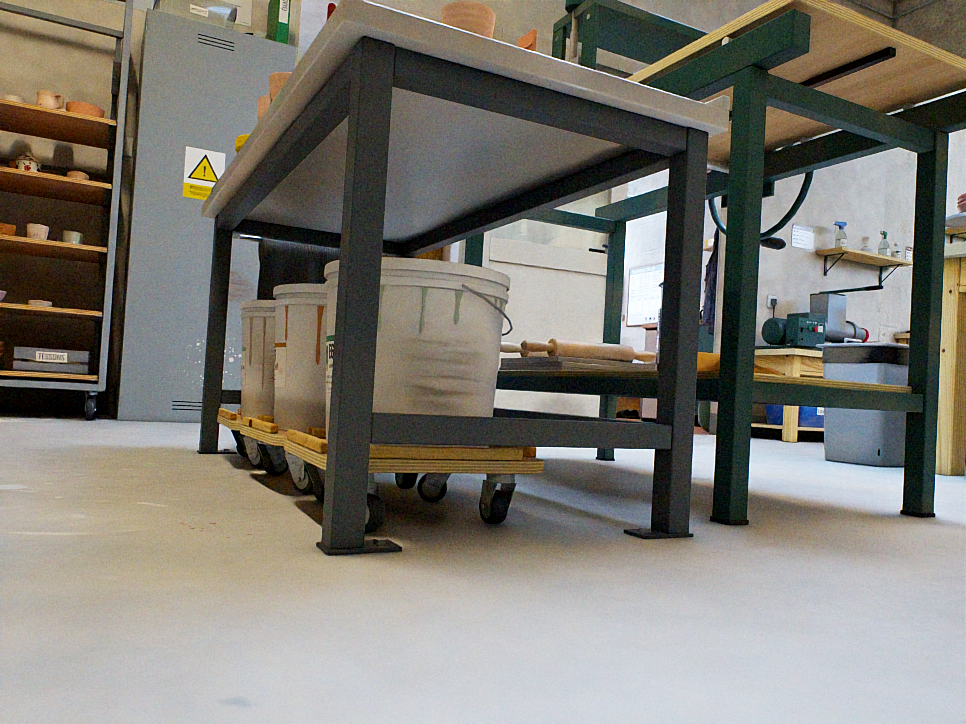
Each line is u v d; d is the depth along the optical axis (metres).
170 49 2.946
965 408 2.555
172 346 2.950
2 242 2.705
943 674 0.563
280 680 0.480
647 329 6.979
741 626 0.655
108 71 3.186
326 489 0.868
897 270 5.609
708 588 0.784
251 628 0.576
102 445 1.898
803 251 5.143
